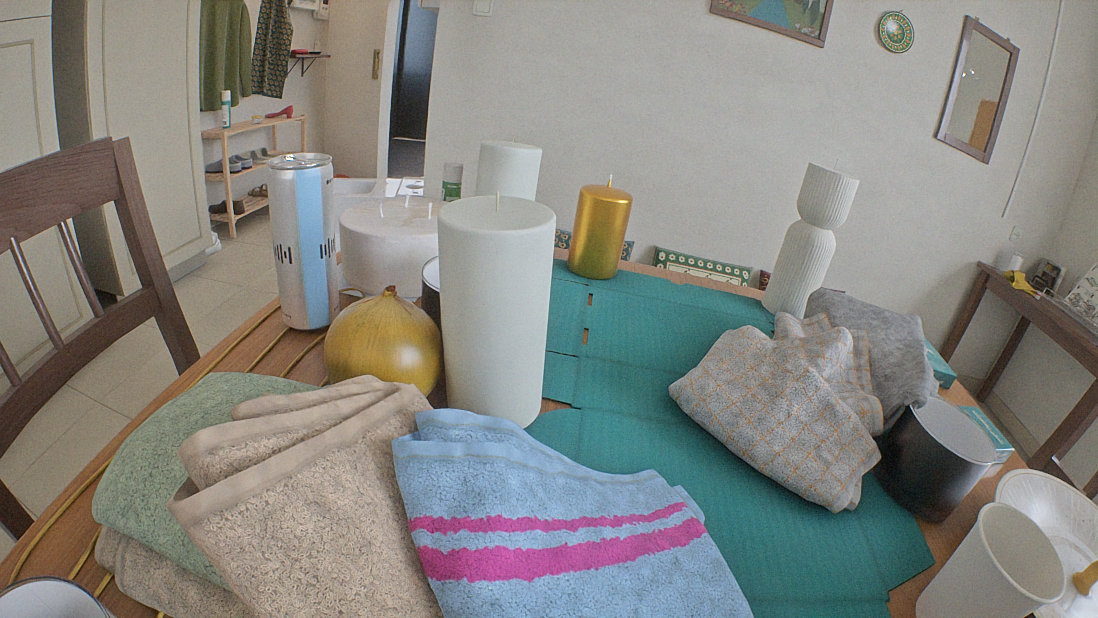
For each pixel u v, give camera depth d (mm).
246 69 2149
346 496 166
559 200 1882
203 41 1745
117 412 1037
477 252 246
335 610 135
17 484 678
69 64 890
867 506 299
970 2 1174
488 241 242
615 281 586
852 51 1413
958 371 2051
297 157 345
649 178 1795
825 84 1502
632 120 1687
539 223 256
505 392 300
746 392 341
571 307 505
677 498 263
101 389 1084
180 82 1378
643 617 182
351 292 461
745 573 244
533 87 1660
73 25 817
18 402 286
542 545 185
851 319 429
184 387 291
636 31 1511
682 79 1583
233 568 121
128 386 1138
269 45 2286
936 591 204
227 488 129
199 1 1288
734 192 1779
